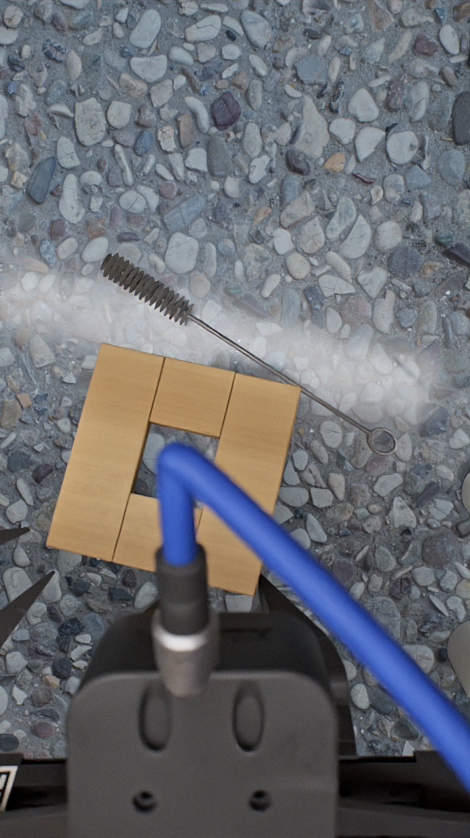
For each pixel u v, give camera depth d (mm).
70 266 489
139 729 109
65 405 500
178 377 279
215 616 106
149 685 108
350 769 191
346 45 453
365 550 488
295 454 486
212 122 467
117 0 466
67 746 109
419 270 464
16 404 504
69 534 271
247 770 110
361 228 465
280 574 82
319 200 466
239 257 475
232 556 266
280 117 462
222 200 472
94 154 478
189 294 482
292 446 486
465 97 449
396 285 466
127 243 483
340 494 486
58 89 476
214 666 108
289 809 110
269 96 462
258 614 130
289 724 108
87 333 493
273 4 455
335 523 489
